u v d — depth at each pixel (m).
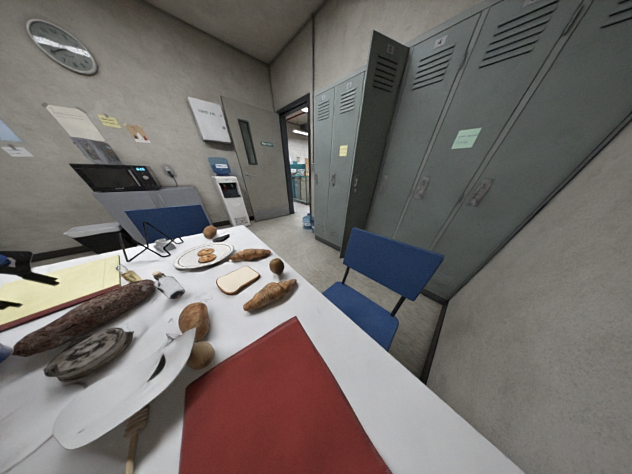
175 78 1.647
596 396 0.207
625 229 0.301
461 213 0.867
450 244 0.967
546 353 0.297
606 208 0.368
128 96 1.504
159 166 1.855
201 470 0.166
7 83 1.141
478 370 0.434
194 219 1.012
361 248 0.661
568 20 0.483
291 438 0.187
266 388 0.229
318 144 1.479
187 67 1.669
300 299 0.396
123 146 1.615
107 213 1.743
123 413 0.181
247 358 0.263
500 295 0.557
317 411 0.208
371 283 1.393
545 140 0.590
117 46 1.358
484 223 0.811
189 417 0.201
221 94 1.943
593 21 0.459
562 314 0.314
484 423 0.326
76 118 1.376
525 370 0.314
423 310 1.132
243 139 2.179
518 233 0.727
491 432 0.303
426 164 0.901
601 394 0.204
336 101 1.171
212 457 0.173
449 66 0.696
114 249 1.728
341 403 0.215
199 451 0.177
